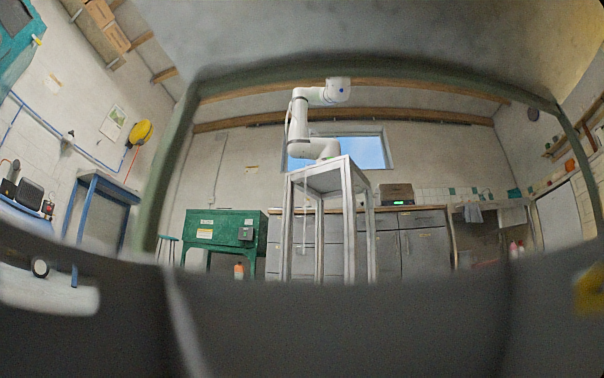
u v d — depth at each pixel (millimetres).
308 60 377
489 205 1259
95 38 843
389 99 2374
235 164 2590
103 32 837
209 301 174
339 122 2600
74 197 1006
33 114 501
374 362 124
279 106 2666
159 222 304
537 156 1292
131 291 144
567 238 590
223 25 292
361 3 244
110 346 94
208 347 153
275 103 2612
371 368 122
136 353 120
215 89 400
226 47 343
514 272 107
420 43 295
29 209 452
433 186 2041
